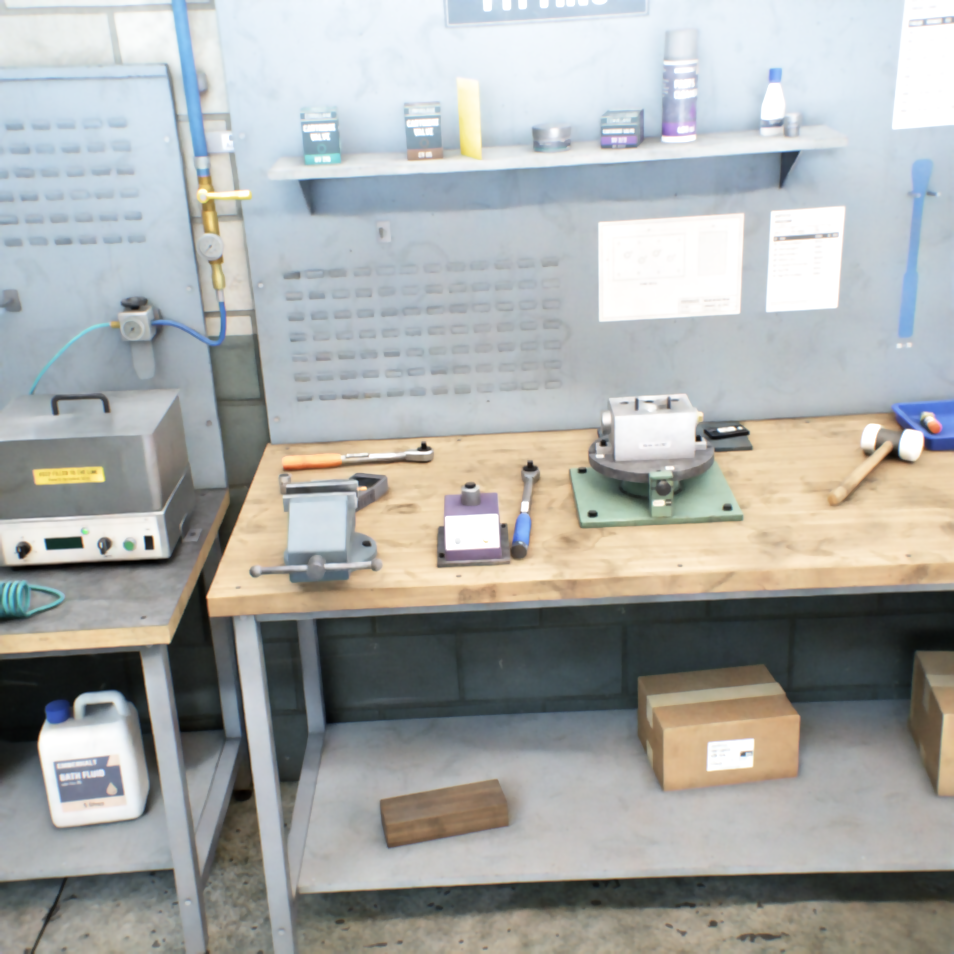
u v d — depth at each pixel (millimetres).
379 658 3108
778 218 2692
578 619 3072
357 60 2565
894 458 2619
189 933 2645
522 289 2742
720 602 3058
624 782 2862
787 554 2239
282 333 2774
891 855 2614
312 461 2711
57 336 2773
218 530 2800
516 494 2544
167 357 2793
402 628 3077
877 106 2612
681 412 2397
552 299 2751
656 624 3079
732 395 2839
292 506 2179
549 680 3136
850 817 2725
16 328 2766
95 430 2478
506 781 2885
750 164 2650
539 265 2723
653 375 2819
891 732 3000
